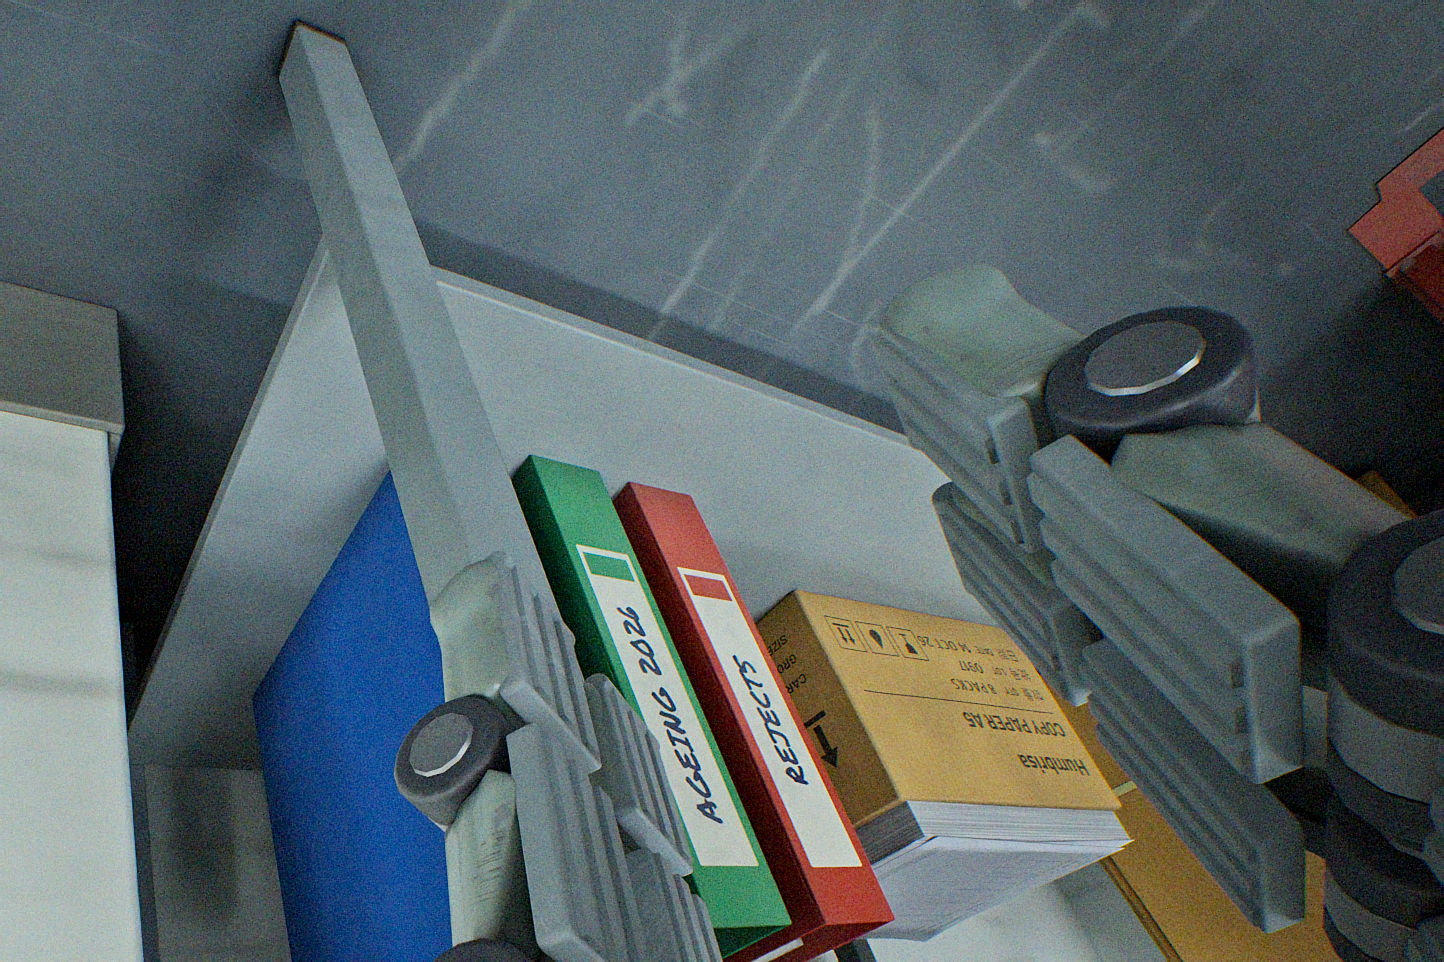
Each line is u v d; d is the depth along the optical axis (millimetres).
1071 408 78
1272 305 791
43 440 536
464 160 571
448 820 106
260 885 882
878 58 554
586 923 84
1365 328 835
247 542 596
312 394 505
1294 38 575
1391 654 53
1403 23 572
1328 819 73
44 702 447
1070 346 83
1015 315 89
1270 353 846
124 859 422
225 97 515
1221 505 65
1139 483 70
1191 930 1222
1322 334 833
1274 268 753
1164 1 544
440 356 356
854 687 712
